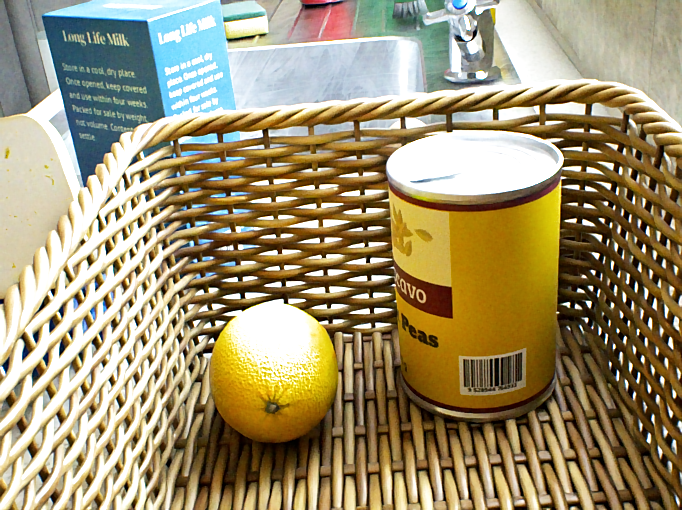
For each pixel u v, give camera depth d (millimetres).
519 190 330
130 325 360
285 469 363
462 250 341
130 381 349
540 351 372
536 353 371
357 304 450
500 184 344
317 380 354
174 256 434
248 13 1183
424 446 373
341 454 370
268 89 1133
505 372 367
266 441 362
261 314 368
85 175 545
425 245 348
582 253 436
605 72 784
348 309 452
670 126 339
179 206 430
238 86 1133
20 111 3467
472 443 372
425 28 1147
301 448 377
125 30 467
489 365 365
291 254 440
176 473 368
